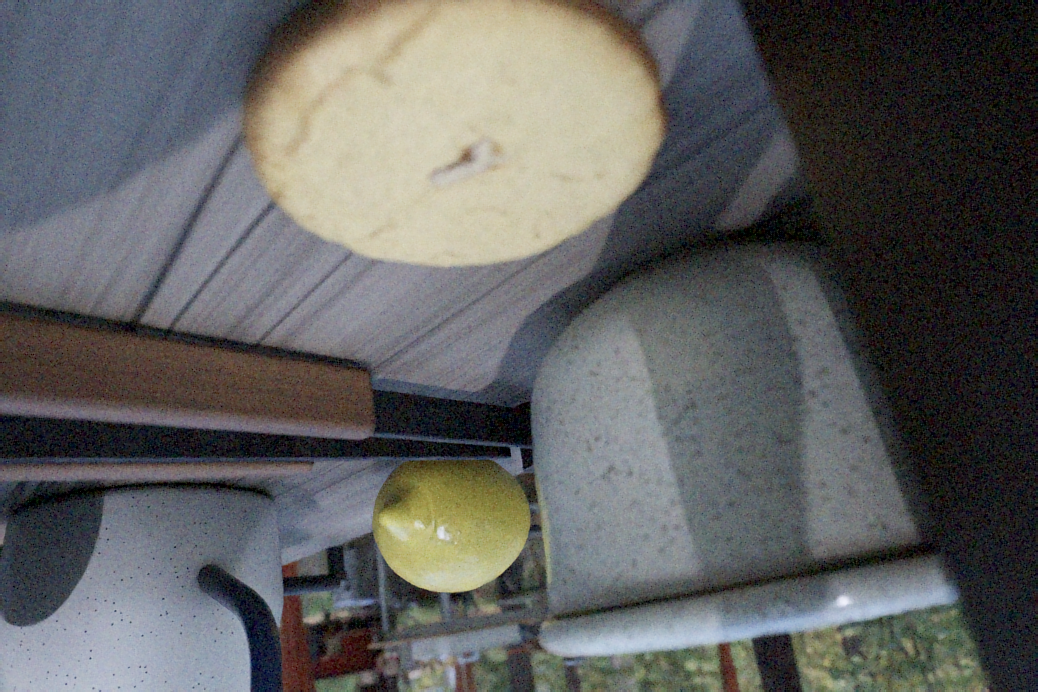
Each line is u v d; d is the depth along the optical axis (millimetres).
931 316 62
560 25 85
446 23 81
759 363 128
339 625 5027
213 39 88
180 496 278
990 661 57
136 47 87
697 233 159
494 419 233
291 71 85
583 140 103
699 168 134
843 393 124
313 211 109
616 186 117
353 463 301
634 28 93
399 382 217
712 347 132
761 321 132
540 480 163
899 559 110
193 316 156
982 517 58
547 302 180
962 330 60
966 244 59
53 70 88
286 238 133
